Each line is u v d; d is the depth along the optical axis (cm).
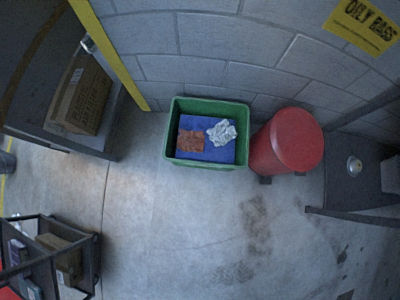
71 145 59.9
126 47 54.5
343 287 86.0
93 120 84.5
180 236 99.2
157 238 98.2
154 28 45.7
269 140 70.8
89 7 33.3
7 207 91.6
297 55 48.6
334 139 95.0
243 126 89.1
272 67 58.3
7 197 94.1
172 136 92.5
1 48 17.7
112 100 95.6
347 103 67.6
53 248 65.3
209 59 59.7
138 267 92.4
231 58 57.6
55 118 60.8
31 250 46.1
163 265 93.8
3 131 47.3
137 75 73.8
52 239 73.5
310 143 66.3
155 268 92.9
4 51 19.0
